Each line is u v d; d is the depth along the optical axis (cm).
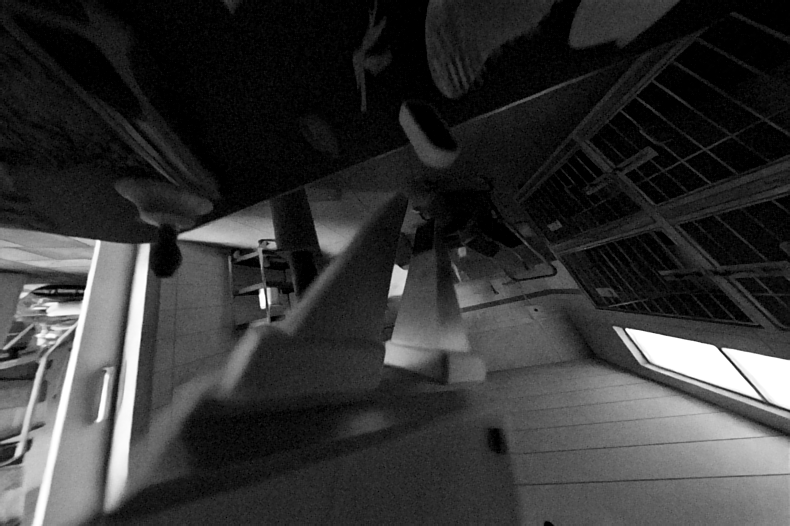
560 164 98.2
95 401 71.3
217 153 19.4
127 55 10.9
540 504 94.0
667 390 143.8
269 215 105.5
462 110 21.2
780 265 50.0
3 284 96.9
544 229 128.9
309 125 17.1
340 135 20.7
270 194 27.3
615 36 14.6
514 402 170.4
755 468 88.3
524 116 78.9
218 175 22.1
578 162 101.8
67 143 15.6
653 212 70.1
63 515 58.7
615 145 79.5
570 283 202.3
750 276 55.3
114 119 13.7
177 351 89.1
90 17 9.4
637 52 19.4
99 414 71.0
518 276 253.0
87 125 14.7
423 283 7.9
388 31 13.6
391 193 112.7
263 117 17.1
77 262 106.5
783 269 49.8
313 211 112.0
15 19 9.0
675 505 82.6
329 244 171.6
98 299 81.5
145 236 30.0
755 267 53.8
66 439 63.7
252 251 147.3
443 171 103.4
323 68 14.7
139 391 74.8
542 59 17.9
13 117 13.3
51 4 8.9
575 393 163.5
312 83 15.5
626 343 169.8
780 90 64.7
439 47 13.3
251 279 143.2
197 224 30.1
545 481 103.3
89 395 70.7
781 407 101.2
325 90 16.2
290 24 12.2
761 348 94.7
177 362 87.6
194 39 11.9
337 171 25.9
